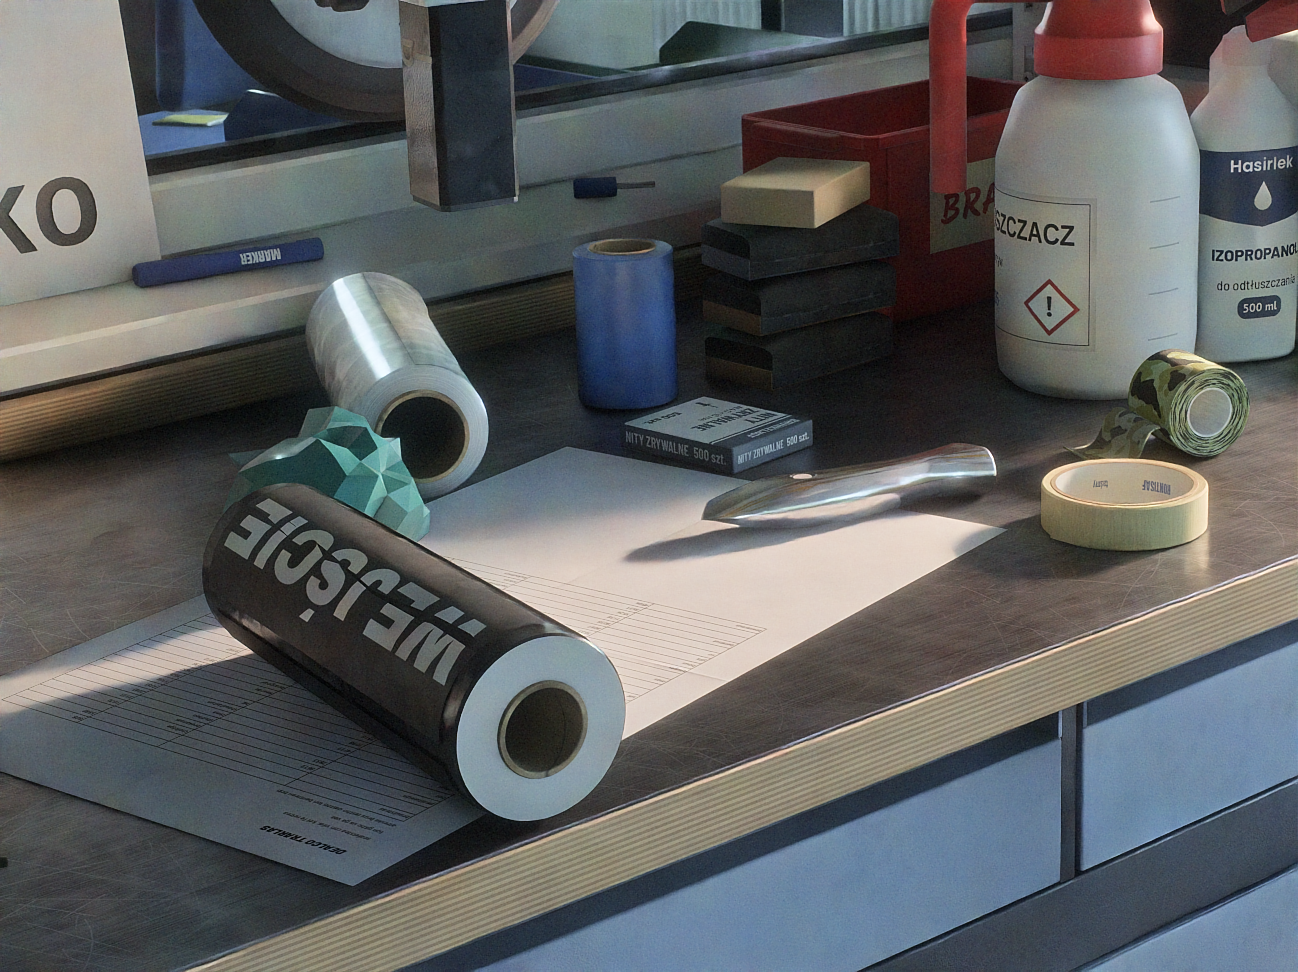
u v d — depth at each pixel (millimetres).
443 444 1689
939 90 1796
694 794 1260
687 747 1293
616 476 1691
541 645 1193
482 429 1657
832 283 1882
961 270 2044
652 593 1491
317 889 1164
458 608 1228
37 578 1554
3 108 1886
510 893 1202
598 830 1227
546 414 1828
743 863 1342
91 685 1393
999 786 1448
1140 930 1555
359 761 1289
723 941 1342
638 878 1330
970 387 1851
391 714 1231
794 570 1517
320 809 1239
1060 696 1409
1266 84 1841
